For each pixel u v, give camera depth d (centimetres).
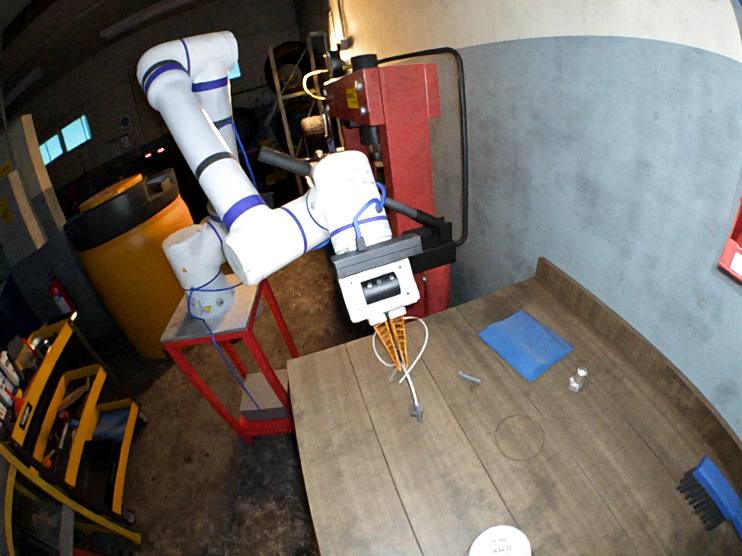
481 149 85.7
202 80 60.8
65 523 46.7
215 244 91.9
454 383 54.1
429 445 44.7
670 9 17.9
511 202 80.2
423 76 59.8
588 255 57.5
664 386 38.9
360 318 47.3
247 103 413.1
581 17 35.5
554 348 55.0
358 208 45.5
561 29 41.4
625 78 34.0
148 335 179.5
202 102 65.0
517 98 63.0
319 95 265.9
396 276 46.8
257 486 115.4
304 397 56.0
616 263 50.1
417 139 67.5
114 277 151.5
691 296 33.3
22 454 44.3
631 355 47.6
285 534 96.0
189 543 87.6
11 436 42.9
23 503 40.0
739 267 15.9
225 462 125.9
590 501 29.8
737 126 17.0
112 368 186.4
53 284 171.8
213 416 150.1
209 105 66.2
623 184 43.5
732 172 20.8
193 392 165.4
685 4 14.4
